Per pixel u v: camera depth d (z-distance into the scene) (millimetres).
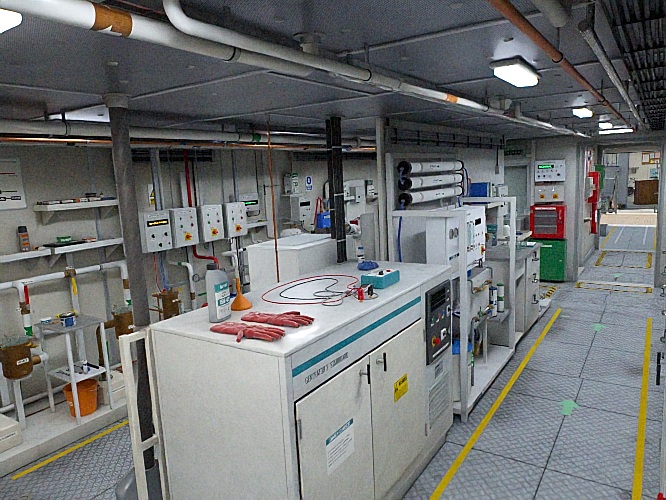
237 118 2997
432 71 1840
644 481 2650
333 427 1900
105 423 3540
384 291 2405
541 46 1111
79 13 760
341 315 2037
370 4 1067
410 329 2463
